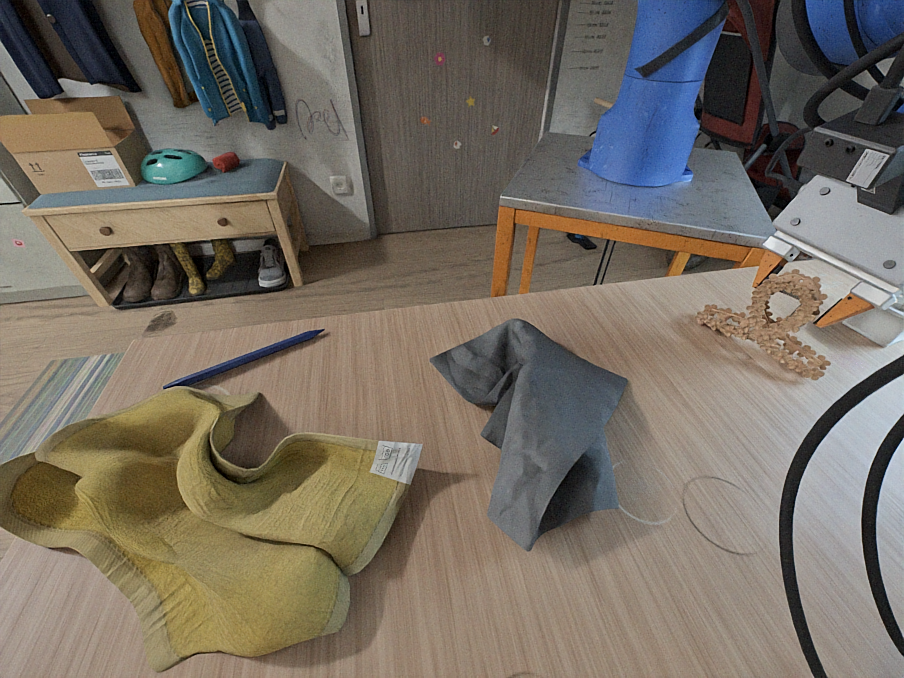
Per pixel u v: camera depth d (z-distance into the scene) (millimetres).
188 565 205
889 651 202
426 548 238
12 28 1153
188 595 216
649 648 203
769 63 1363
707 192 605
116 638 204
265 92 1505
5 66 1356
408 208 2024
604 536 243
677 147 596
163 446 272
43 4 1153
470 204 2077
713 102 1669
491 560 233
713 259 1936
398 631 207
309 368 347
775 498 262
